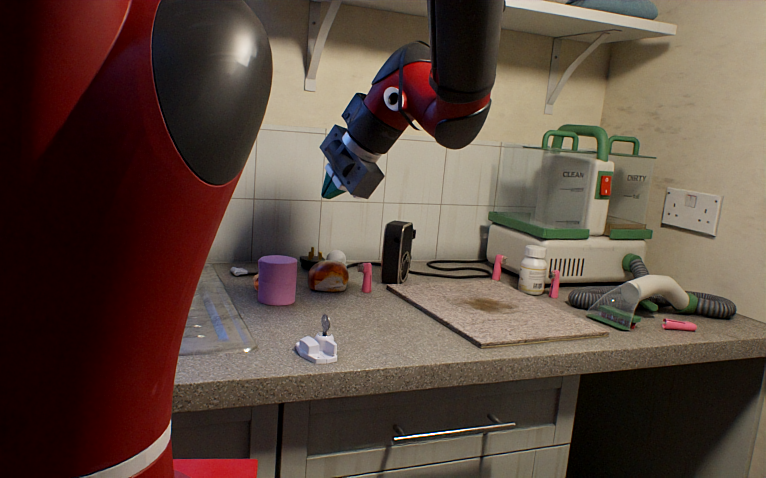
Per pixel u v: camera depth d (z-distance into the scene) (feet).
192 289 1.231
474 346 3.229
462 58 2.587
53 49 1.033
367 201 4.856
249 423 2.831
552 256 4.470
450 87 2.734
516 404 3.389
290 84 4.480
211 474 1.692
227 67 1.168
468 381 3.045
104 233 1.053
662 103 4.928
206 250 1.229
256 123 1.253
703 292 4.574
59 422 1.076
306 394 2.734
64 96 1.054
